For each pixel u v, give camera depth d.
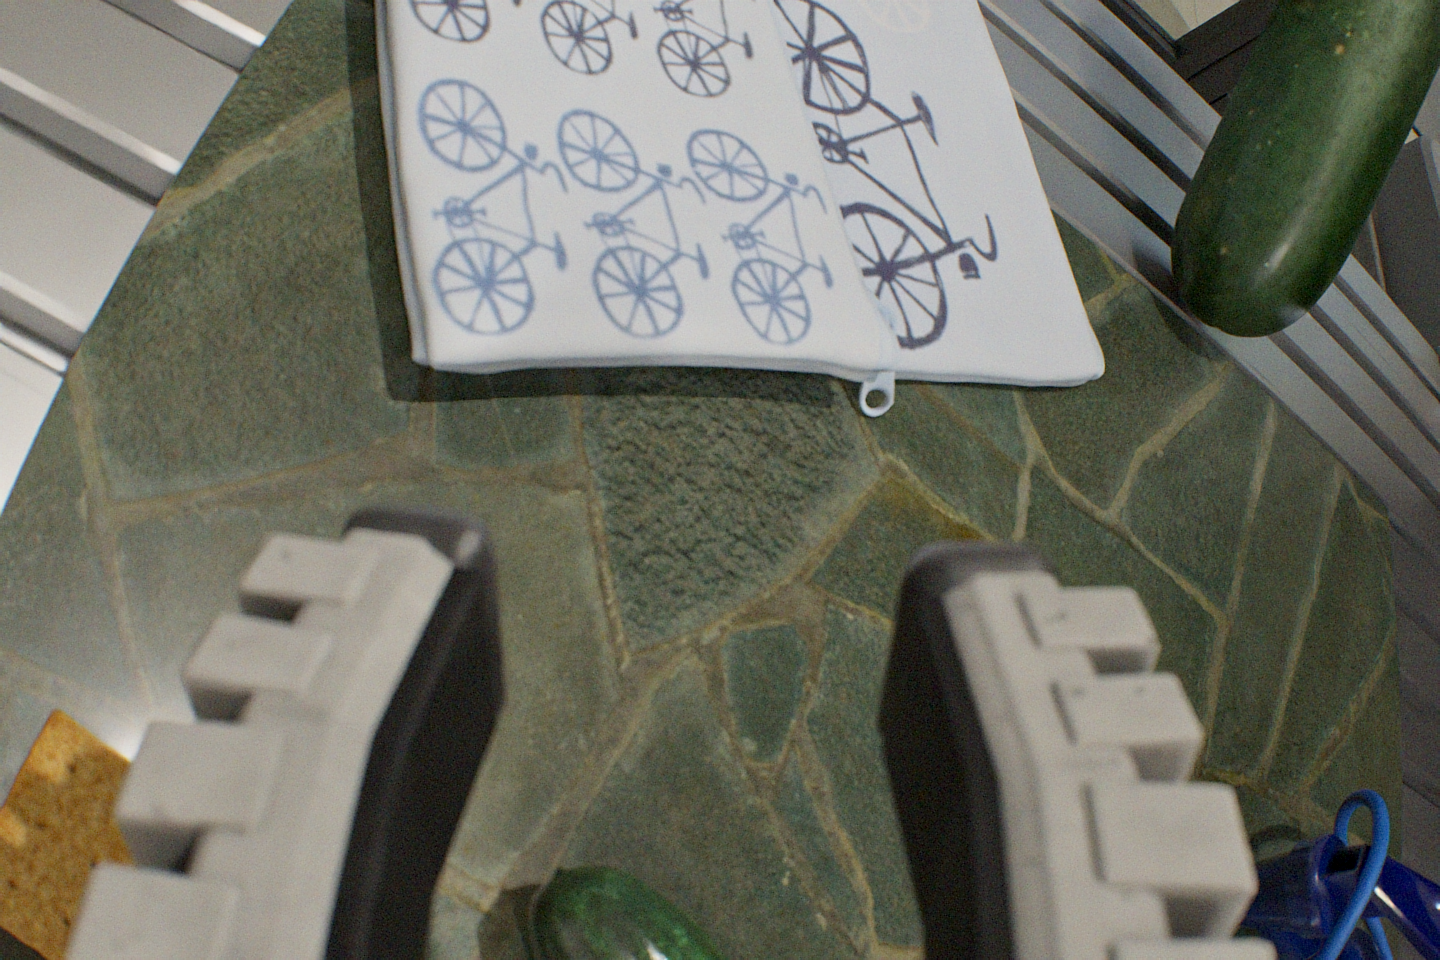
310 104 0.211
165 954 0.066
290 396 0.194
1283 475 0.396
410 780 0.088
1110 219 0.376
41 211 0.173
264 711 0.085
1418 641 0.436
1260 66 0.344
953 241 0.302
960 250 0.302
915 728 0.102
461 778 0.102
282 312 0.197
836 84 0.299
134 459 0.174
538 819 0.199
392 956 0.080
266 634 0.090
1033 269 0.318
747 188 0.250
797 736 0.237
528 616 0.210
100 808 0.153
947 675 0.097
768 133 0.260
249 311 0.193
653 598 0.227
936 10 0.328
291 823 0.077
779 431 0.259
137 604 0.168
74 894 0.146
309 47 0.214
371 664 0.090
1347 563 0.409
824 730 0.242
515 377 0.223
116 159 0.190
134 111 0.188
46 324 0.175
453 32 0.214
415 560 0.100
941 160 0.309
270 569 0.097
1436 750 0.423
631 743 0.215
